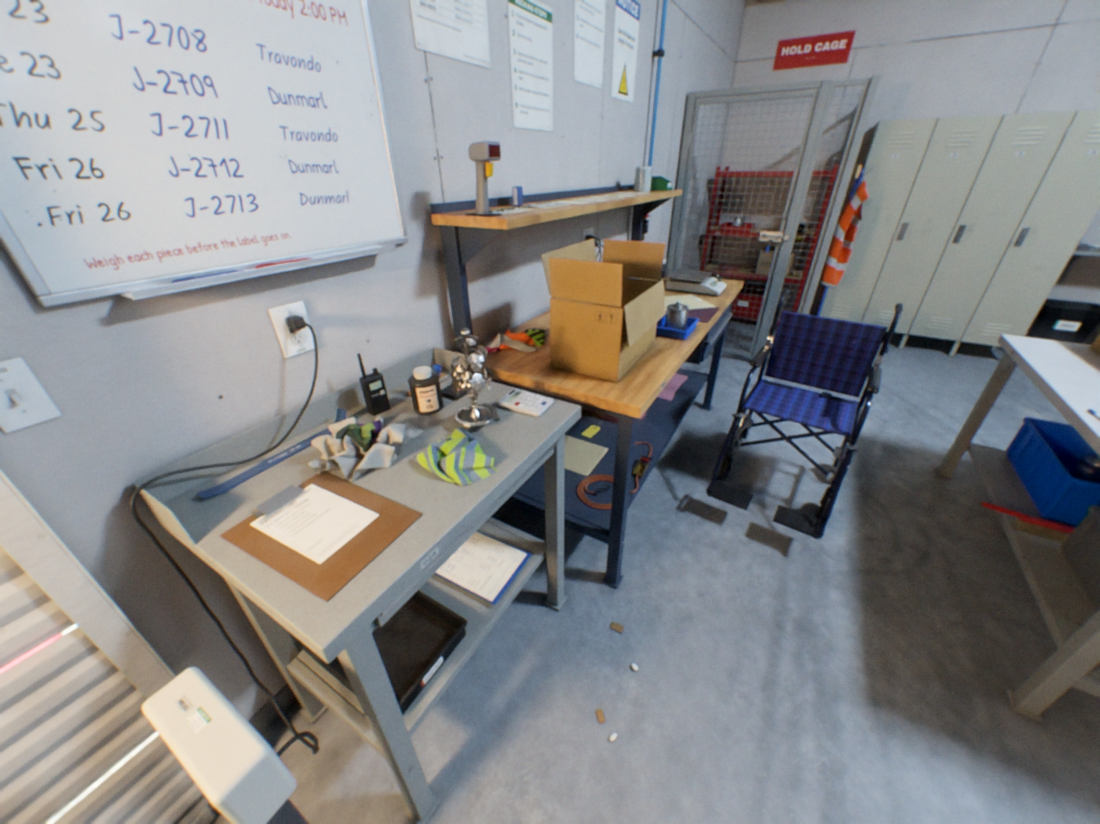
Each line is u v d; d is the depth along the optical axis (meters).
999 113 3.364
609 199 1.872
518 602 1.697
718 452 2.572
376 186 1.166
